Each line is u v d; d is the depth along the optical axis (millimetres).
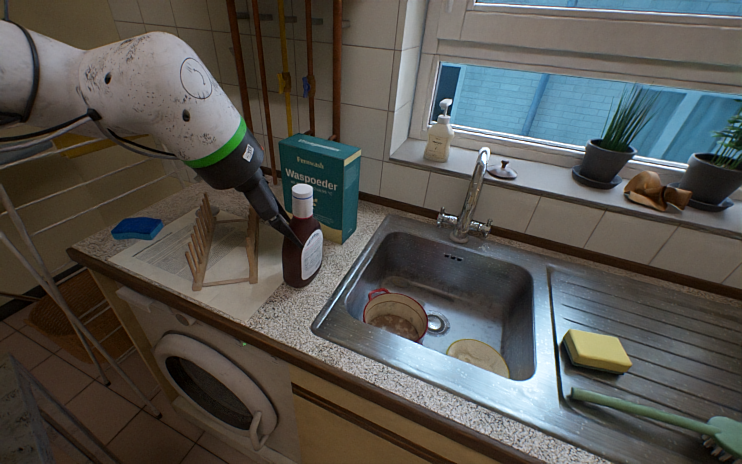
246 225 903
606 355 575
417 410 510
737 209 777
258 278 733
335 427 723
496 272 859
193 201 995
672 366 605
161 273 729
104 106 356
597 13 739
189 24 989
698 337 665
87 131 399
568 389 556
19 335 1565
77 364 1460
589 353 576
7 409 456
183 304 662
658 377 584
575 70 825
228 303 668
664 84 771
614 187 844
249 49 950
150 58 320
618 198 791
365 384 540
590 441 483
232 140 414
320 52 868
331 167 735
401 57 794
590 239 835
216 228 884
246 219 921
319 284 728
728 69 713
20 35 321
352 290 726
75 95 358
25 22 1296
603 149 785
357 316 810
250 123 1009
